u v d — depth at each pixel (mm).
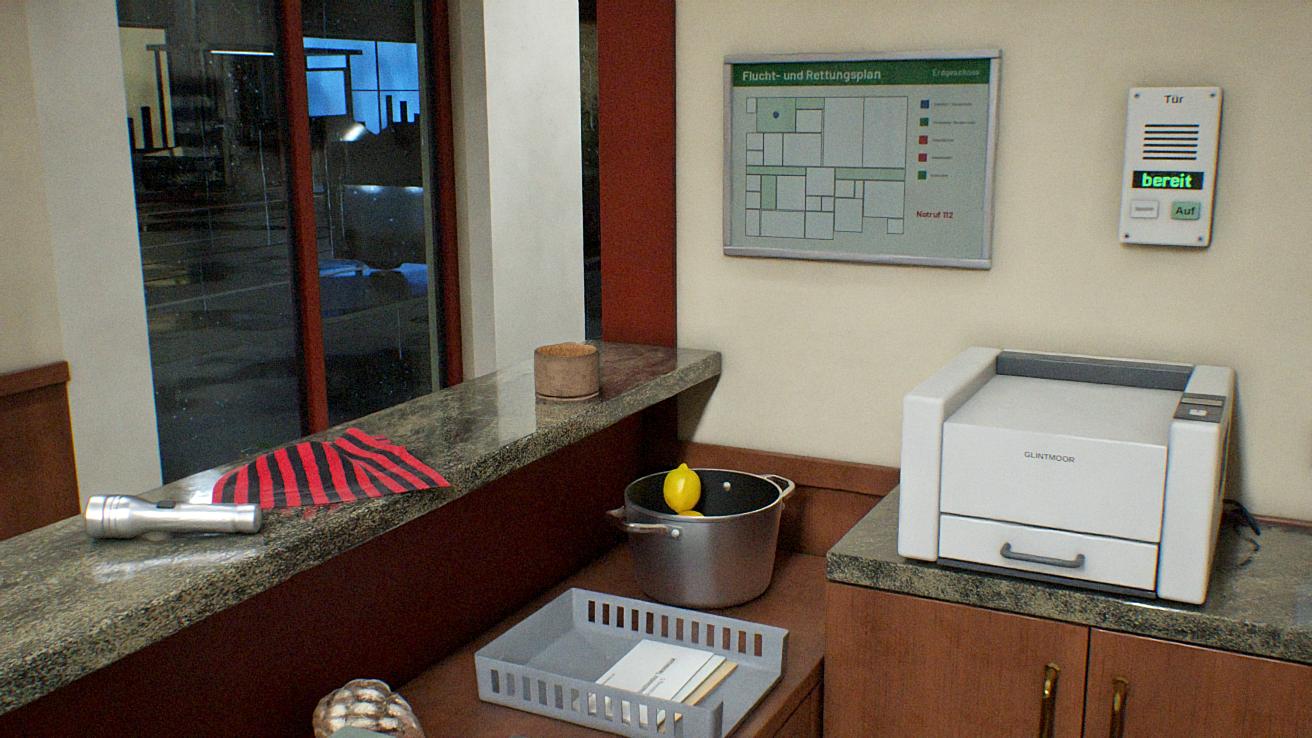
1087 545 1545
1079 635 1567
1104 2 1781
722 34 2053
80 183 2963
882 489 2063
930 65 1899
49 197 2892
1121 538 1534
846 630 1714
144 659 1283
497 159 4495
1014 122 1869
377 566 1609
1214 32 1724
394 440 1608
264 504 1353
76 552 1217
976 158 1895
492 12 4386
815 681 1728
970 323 1958
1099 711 1574
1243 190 1746
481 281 4567
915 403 1613
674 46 2090
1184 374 1749
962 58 1867
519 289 4702
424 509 1435
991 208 1890
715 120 2088
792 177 2035
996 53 1842
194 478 1453
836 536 2135
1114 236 1836
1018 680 1615
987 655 1628
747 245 2095
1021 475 1568
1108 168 1821
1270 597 1541
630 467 2222
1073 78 1819
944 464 1611
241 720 1415
